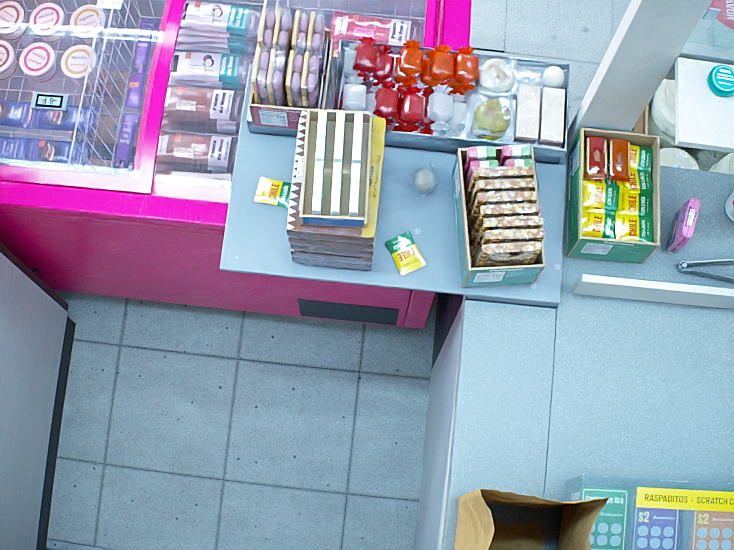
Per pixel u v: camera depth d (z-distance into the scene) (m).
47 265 2.386
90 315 2.724
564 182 1.797
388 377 2.699
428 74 1.755
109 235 2.079
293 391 2.684
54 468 2.605
